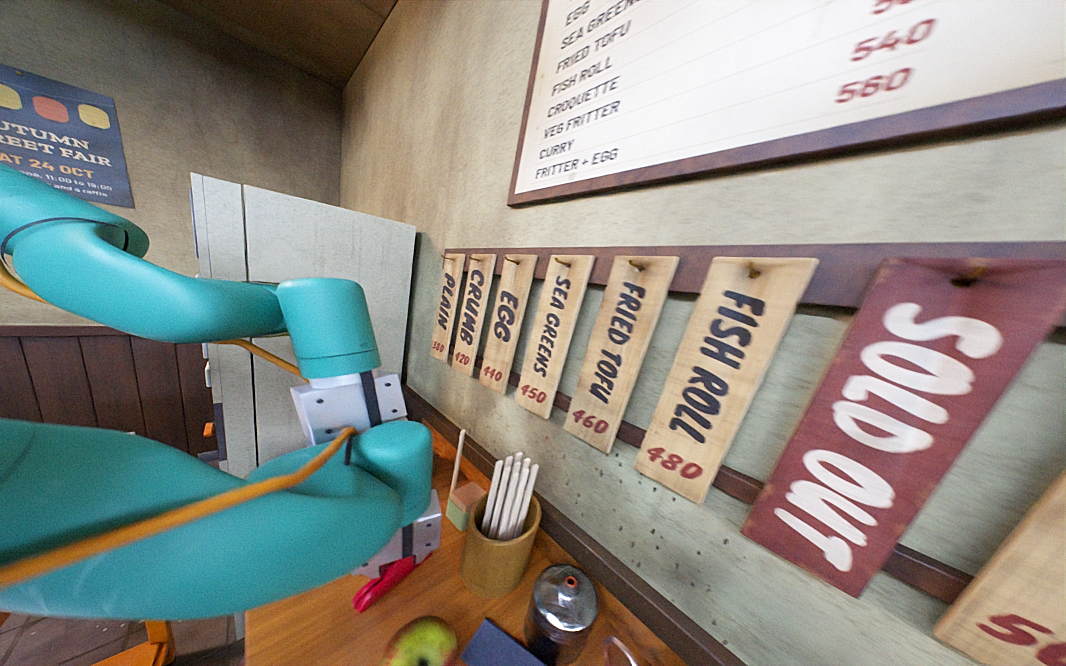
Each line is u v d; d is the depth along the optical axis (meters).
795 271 0.225
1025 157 0.171
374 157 0.990
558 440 0.443
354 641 0.320
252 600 0.154
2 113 0.811
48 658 0.761
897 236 0.205
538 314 0.423
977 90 0.173
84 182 0.927
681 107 0.288
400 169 0.834
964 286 0.177
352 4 0.830
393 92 0.848
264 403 0.641
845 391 0.201
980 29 0.171
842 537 0.203
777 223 0.251
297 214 0.571
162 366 1.176
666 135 0.299
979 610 0.170
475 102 0.560
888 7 0.195
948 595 0.186
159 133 0.988
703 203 0.291
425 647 0.283
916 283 0.180
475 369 0.598
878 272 0.197
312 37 0.972
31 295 0.225
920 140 0.197
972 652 0.171
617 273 0.333
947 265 0.172
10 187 0.238
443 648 0.286
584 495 0.412
